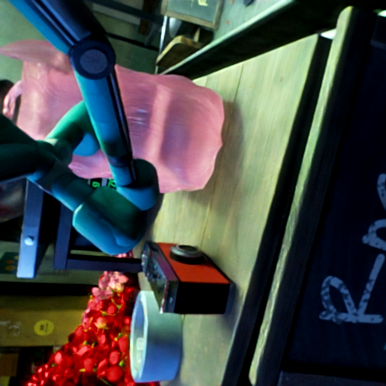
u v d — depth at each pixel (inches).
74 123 5.52
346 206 5.86
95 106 4.16
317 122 5.54
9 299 61.01
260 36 18.13
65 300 64.52
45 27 3.13
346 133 5.61
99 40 3.42
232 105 12.38
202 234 13.53
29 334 60.54
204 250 13.00
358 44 5.27
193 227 14.81
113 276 38.57
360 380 6.47
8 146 4.21
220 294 9.85
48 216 24.57
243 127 11.09
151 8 71.55
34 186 20.61
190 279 9.63
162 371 13.78
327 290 6.13
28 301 61.65
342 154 5.67
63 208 22.09
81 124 5.56
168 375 14.04
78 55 3.46
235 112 11.96
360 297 6.22
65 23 3.13
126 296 26.94
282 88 8.97
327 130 5.48
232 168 11.49
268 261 9.23
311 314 6.19
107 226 4.43
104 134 4.62
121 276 36.06
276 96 9.23
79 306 63.53
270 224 8.90
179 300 9.43
